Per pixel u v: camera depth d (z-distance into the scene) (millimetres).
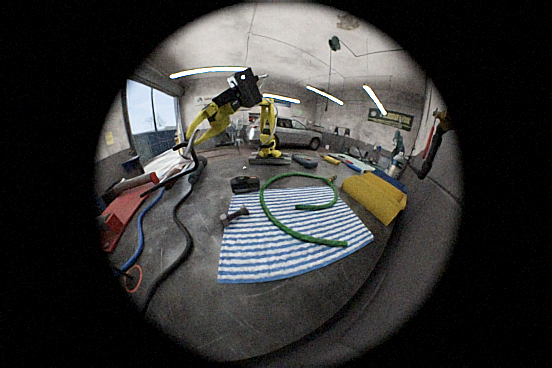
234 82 103
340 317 84
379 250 129
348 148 5060
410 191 325
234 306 71
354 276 101
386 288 69
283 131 4056
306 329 51
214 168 409
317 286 99
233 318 57
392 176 331
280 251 143
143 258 66
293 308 75
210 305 63
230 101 146
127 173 866
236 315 61
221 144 5486
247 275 107
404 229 168
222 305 68
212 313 55
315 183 345
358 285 88
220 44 1097
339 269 116
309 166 461
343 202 255
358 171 498
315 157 660
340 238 162
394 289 52
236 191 276
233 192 259
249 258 129
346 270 113
